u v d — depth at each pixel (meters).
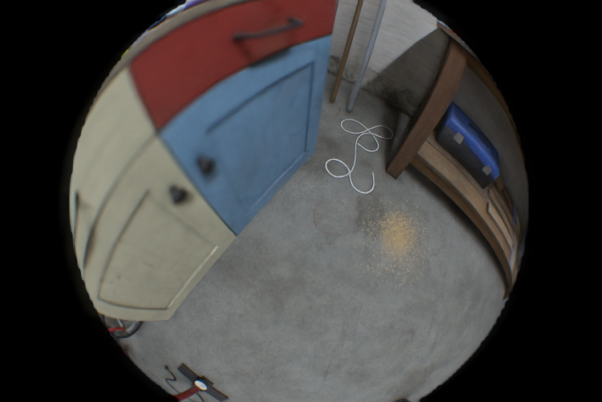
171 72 0.181
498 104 0.441
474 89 0.580
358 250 0.801
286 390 0.543
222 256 0.771
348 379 0.569
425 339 0.624
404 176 0.950
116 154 0.176
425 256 0.791
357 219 0.853
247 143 0.466
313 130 0.722
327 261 0.781
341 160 0.966
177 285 0.541
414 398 0.398
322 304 0.714
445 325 0.640
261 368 0.589
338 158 0.970
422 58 0.727
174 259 0.462
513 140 0.462
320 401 0.511
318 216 0.852
